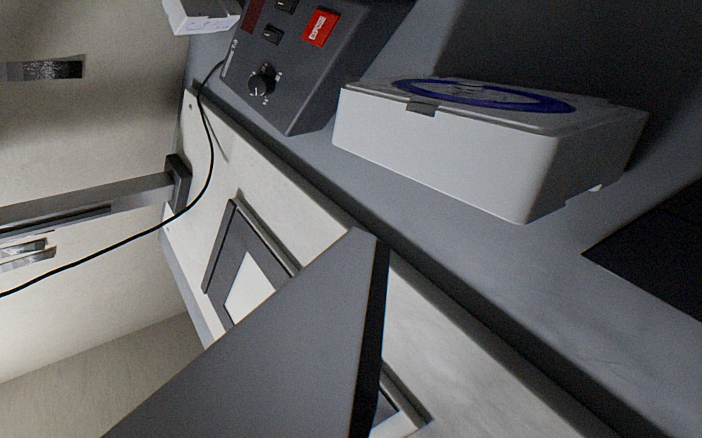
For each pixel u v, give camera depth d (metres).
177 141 0.550
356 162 0.239
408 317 0.196
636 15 0.120
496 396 0.158
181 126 0.527
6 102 0.457
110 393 0.882
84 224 0.661
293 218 0.287
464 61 0.172
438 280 0.193
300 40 0.230
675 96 0.114
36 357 0.892
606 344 0.134
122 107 0.535
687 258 0.110
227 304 0.406
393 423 0.202
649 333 0.124
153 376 0.920
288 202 0.292
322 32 0.208
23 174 0.536
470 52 0.169
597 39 0.129
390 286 0.206
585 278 0.138
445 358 0.178
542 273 0.150
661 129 0.117
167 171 0.548
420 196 0.198
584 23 0.132
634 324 0.127
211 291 0.443
